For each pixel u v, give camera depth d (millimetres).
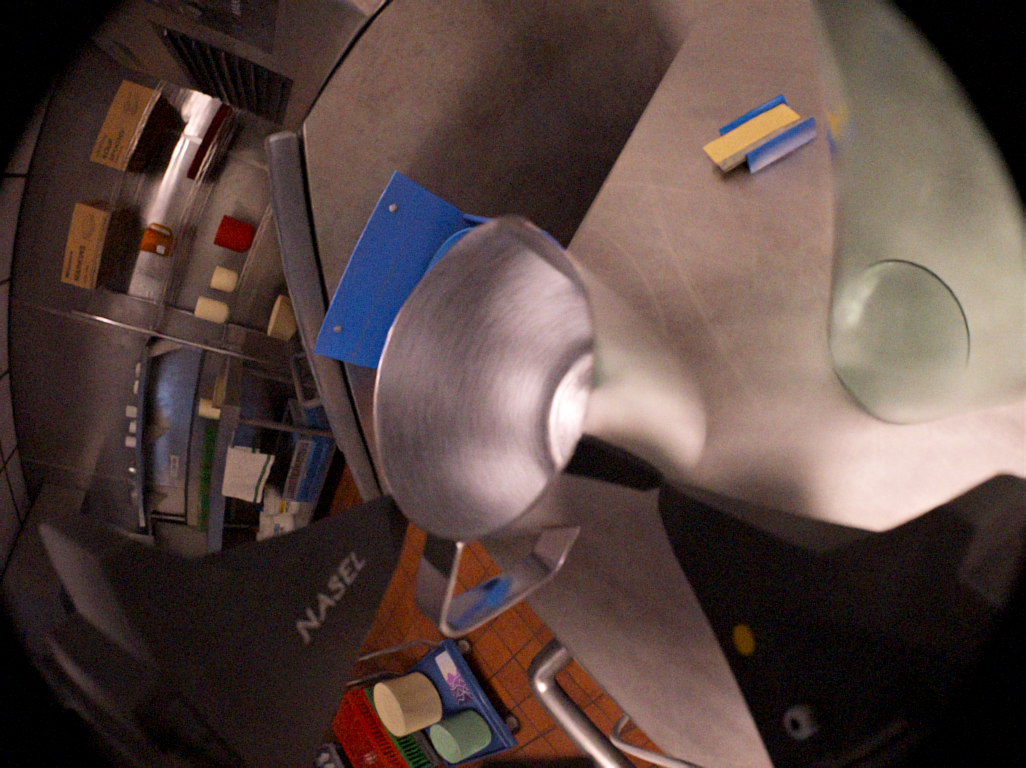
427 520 79
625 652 115
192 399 1859
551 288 108
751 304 112
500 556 169
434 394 116
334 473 2465
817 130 92
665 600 112
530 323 128
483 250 89
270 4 152
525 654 1083
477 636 1248
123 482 1659
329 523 67
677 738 88
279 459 2280
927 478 58
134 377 1521
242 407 2128
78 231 775
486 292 107
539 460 152
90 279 919
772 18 99
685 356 127
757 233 112
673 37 328
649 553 121
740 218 118
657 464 81
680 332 130
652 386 71
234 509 2328
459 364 122
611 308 63
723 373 116
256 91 398
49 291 912
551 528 76
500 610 93
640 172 155
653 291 142
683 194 137
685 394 90
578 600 135
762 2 102
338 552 62
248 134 1359
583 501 66
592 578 134
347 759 1830
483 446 129
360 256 281
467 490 106
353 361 327
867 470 75
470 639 1268
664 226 142
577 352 155
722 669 89
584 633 129
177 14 148
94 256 890
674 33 319
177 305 1561
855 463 78
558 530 121
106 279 1070
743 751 69
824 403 89
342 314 297
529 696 1021
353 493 2184
